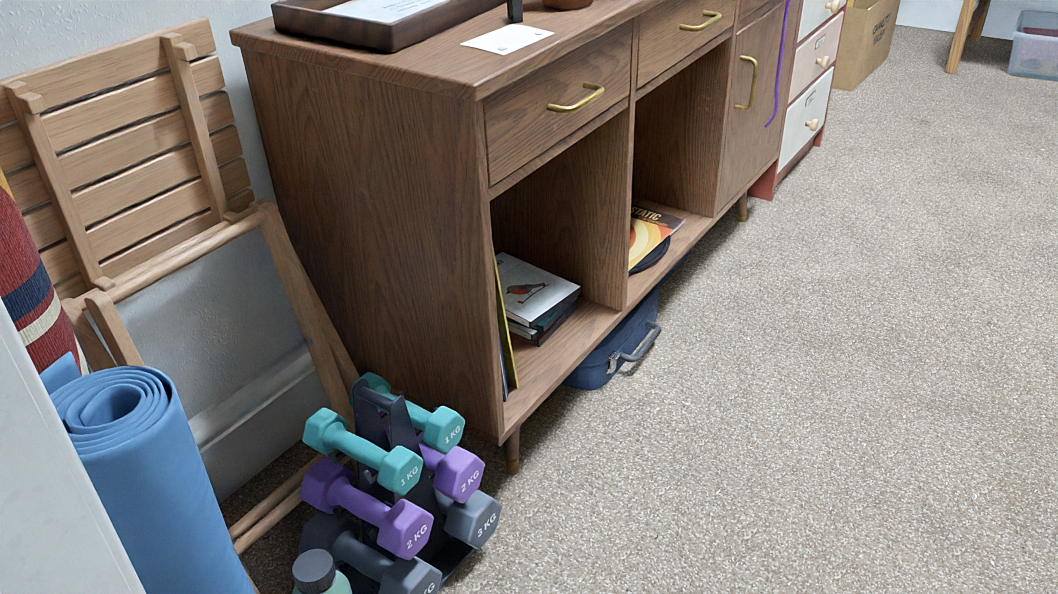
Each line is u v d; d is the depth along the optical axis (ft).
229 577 3.027
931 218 6.754
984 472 4.482
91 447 2.452
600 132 4.308
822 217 6.819
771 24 5.535
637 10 3.804
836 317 5.678
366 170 3.576
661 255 5.313
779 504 4.340
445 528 3.940
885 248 6.394
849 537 4.152
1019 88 9.024
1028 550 4.058
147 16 3.368
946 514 4.254
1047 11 10.000
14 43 2.983
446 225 3.459
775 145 6.476
